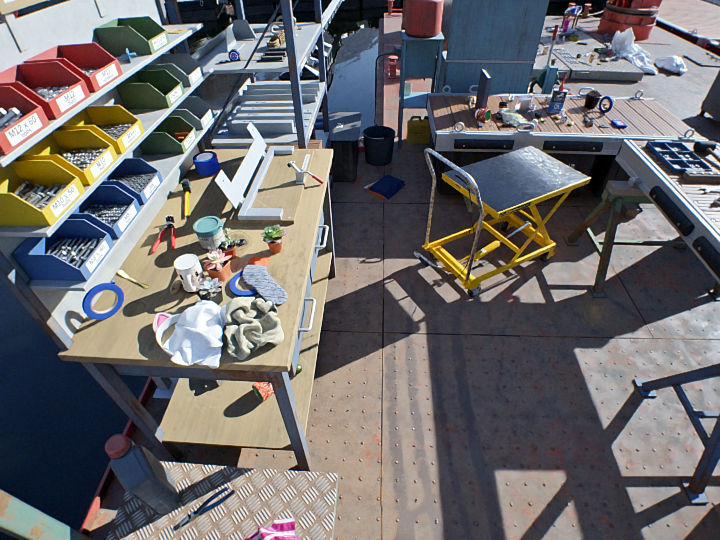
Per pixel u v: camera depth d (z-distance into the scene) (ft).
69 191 3.084
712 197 6.044
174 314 4.069
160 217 5.344
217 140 6.962
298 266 4.554
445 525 5.044
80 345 3.800
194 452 5.817
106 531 5.037
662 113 9.677
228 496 4.410
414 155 12.323
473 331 7.330
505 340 7.161
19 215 2.856
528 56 10.482
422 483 5.437
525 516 5.081
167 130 5.276
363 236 9.450
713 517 4.918
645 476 5.359
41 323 3.486
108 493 5.390
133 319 4.031
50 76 3.160
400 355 6.995
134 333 3.898
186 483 4.574
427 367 6.800
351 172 11.026
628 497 5.177
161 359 3.667
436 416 6.150
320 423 6.117
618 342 7.042
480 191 6.947
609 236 7.449
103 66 3.636
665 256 8.687
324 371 6.796
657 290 7.939
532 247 9.014
